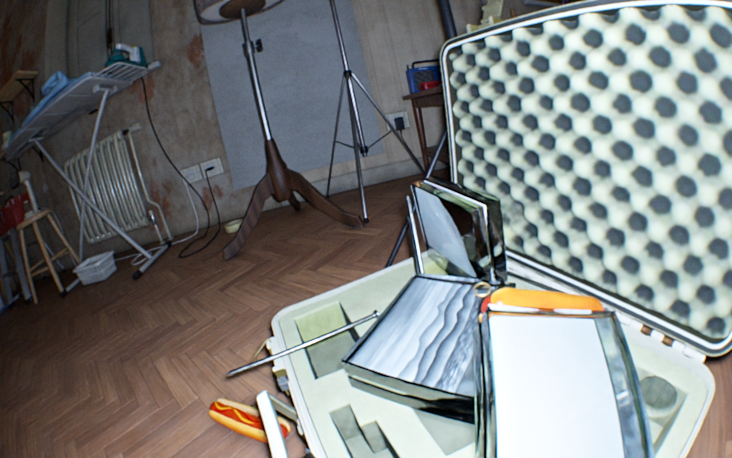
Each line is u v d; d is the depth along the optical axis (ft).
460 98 1.391
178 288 2.803
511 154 1.197
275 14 4.050
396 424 0.723
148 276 3.287
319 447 0.668
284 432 1.068
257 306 2.257
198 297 2.547
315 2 4.088
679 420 0.364
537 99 1.010
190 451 1.004
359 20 4.372
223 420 1.125
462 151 1.487
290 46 4.270
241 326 2.023
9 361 1.364
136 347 1.853
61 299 3.013
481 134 1.348
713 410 0.456
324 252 2.999
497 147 1.281
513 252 1.311
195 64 4.127
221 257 3.426
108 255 3.608
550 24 0.803
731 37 0.232
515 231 1.274
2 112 2.949
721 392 0.490
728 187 0.400
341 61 4.475
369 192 4.803
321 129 4.763
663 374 0.526
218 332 1.982
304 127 4.710
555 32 0.814
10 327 2.151
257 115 4.528
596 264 0.926
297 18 4.135
